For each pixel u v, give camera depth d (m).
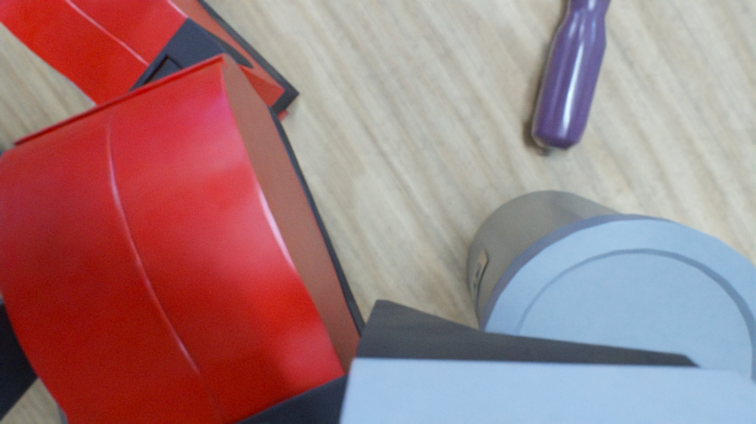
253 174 0.085
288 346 0.088
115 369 0.085
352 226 0.260
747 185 0.241
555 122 0.220
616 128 0.242
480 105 0.246
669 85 0.238
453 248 0.258
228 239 0.084
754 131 0.237
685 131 0.240
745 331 0.145
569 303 0.148
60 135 0.097
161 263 0.084
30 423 0.294
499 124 0.247
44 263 0.084
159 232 0.084
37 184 0.089
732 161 0.240
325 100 0.252
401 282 0.263
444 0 0.240
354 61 0.248
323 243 0.143
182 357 0.086
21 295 0.083
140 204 0.085
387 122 0.251
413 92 0.248
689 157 0.242
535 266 0.145
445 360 0.055
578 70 0.216
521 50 0.241
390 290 0.264
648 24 0.234
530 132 0.246
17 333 0.083
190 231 0.084
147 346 0.085
